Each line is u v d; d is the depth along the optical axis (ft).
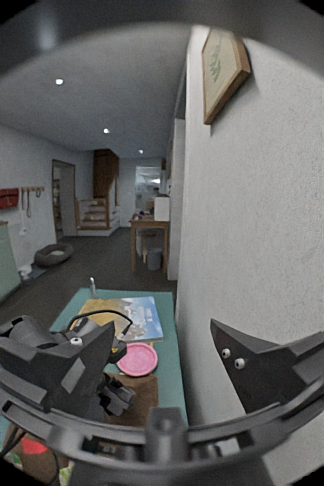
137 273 7.129
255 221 0.696
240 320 0.766
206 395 1.023
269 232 0.587
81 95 3.629
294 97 0.294
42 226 7.982
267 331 0.522
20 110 3.049
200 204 1.762
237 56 0.419
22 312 3.546
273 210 0.556
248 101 0.587
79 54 1.658
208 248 1.451
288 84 0.287
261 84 0.434
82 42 1.273
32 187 6.589
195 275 1.929
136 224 6.655
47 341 0.362
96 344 0.246
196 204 1.960
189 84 2.004
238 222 0.874
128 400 0.574
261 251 0.643
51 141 7.365
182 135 5.004
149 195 21.757
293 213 0.442
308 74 0.178
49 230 8.754
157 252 7.247
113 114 5.593
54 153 8.040
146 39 1.591
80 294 2.300
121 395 0.599
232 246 0.951
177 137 5.022
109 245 10.734
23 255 6.297
